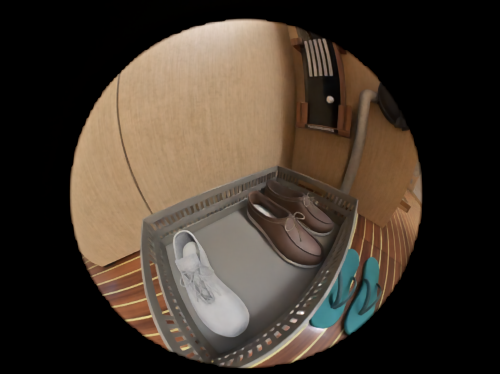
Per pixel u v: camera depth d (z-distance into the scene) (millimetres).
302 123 339
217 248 283
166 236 268
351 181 313
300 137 468
